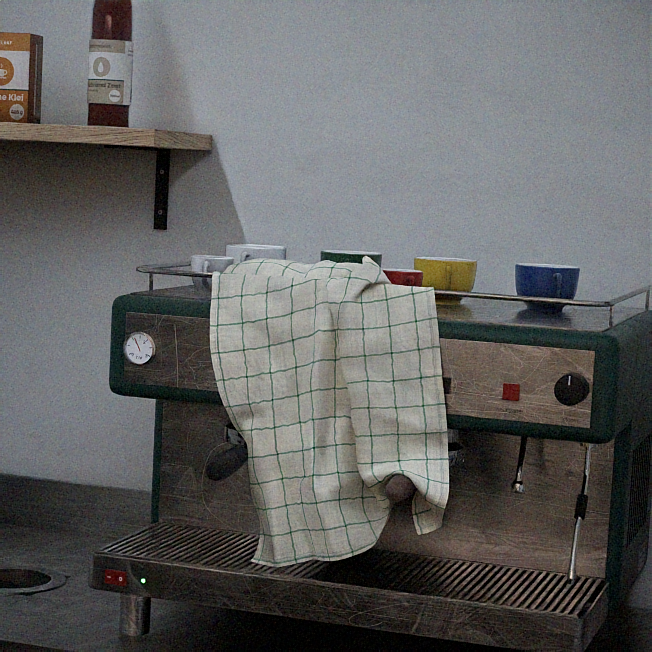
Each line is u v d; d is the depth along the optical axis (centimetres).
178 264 247.2
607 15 259.2
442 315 221.8
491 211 267.4
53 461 296.3
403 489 210.4
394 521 237.8
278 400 222.5
